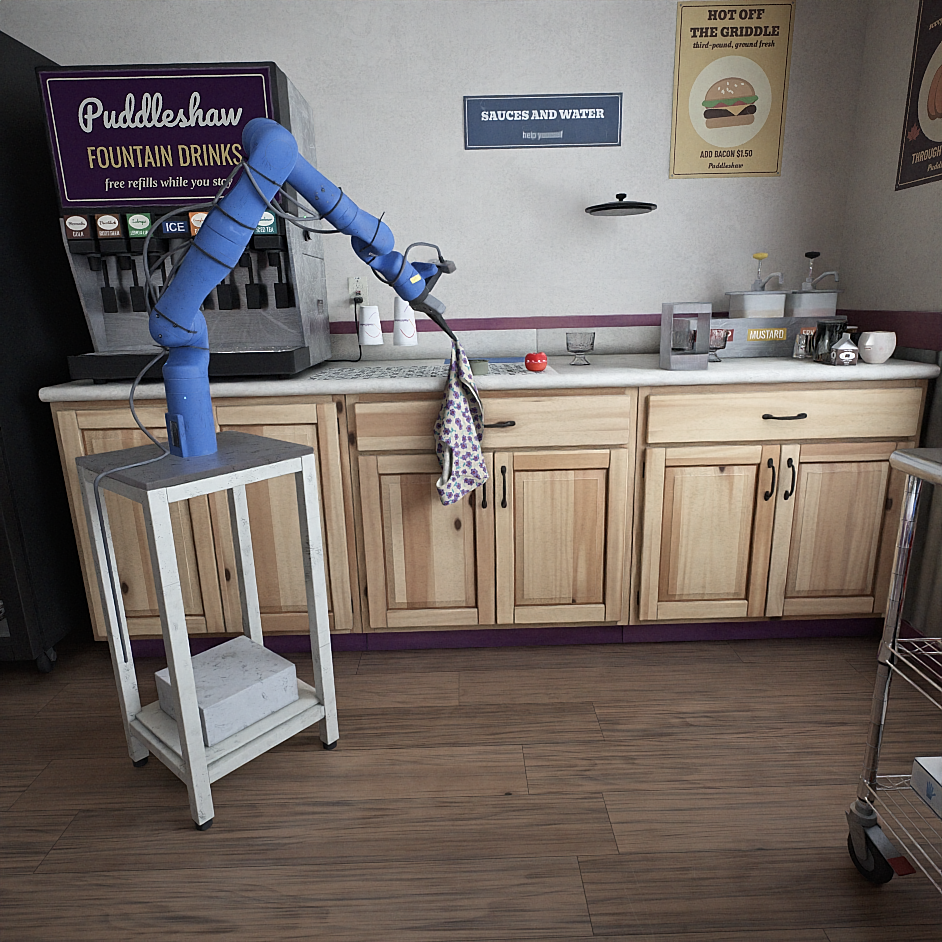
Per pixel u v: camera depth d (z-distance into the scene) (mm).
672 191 2369
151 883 1341
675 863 1358
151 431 1923
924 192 1989
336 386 1871
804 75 2280
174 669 1361
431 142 2315
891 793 1531
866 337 1946
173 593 1331
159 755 1540
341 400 1921
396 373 2011
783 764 1633
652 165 2346
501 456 1950
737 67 2267
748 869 1339
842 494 1999
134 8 2196
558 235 2401
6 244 1879
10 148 1907
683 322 2243
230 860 1392
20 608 1909
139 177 1820
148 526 1292
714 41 2246
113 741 1782
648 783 1581
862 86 2277
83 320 2252
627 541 2048
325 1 2200
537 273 2434
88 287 1964
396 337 2269
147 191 1829
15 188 1924
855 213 2337
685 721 1806
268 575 2036
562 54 2251
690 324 2206
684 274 2443
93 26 2207
